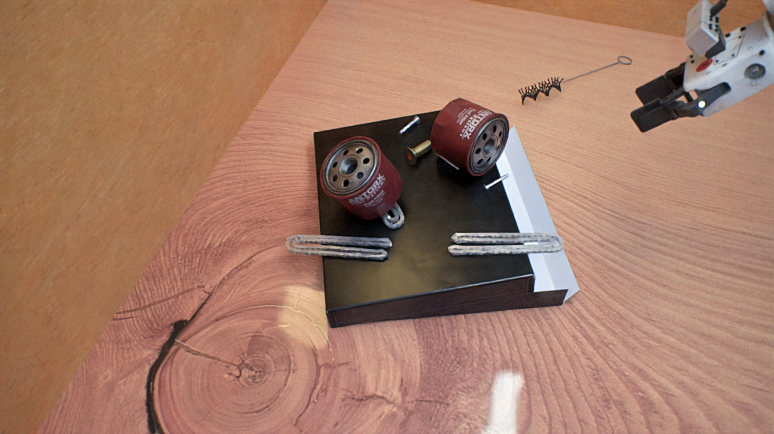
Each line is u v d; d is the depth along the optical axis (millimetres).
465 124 922
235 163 1098
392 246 909
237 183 1066
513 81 1282
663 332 893
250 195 1048
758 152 1158
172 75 892
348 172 913
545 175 1101
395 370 841
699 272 967
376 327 885
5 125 618
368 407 805
